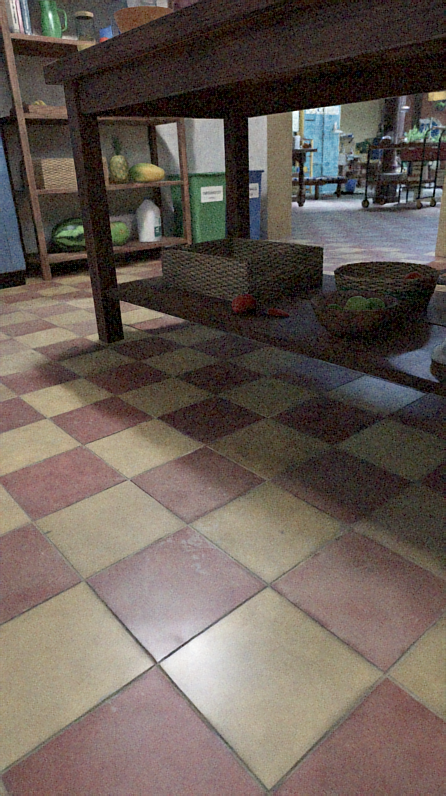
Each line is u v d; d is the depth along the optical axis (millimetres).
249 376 1542
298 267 1620
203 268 1640
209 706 601
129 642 688
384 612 716
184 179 3478
